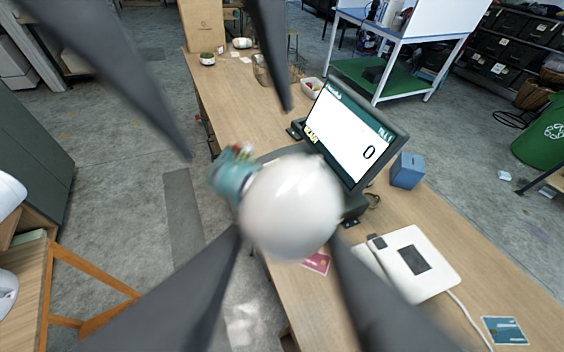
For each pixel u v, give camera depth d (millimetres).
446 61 2724
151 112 107
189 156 122
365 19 2465
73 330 1160
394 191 769
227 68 1351
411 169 712
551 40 2624
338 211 76
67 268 1360
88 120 2348
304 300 521
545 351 485
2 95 1281
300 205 68
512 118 2984
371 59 3477
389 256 474
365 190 763
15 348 484
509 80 2995
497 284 576
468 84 3650
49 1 81
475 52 3292
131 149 2097
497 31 2993
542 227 1804
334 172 622
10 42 2454
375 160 513
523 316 529
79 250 1437
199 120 2480
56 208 1453
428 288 435
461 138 2585
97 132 2228
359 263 72
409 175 731
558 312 540
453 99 3247
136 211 1656
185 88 2941
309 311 506
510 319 522
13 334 499
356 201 643
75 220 1575
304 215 68
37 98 2558
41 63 2438
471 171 2208
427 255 481
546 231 1782
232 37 4018
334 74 3562
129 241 1499
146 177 1881
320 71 3605
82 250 1438
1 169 1138
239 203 124
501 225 1792
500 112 3075
